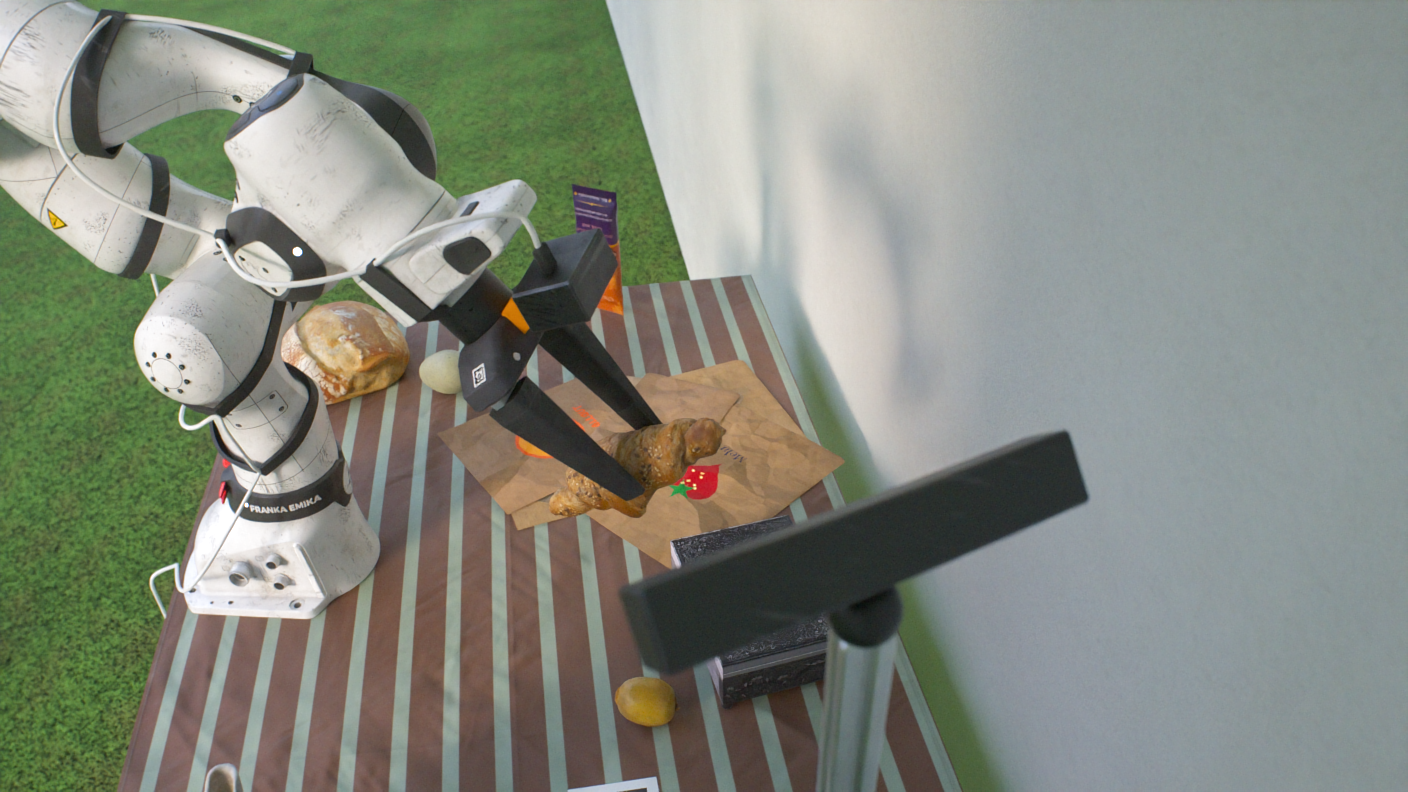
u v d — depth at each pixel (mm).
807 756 935
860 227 1275
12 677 1891
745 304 1603
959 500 355
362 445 1322
